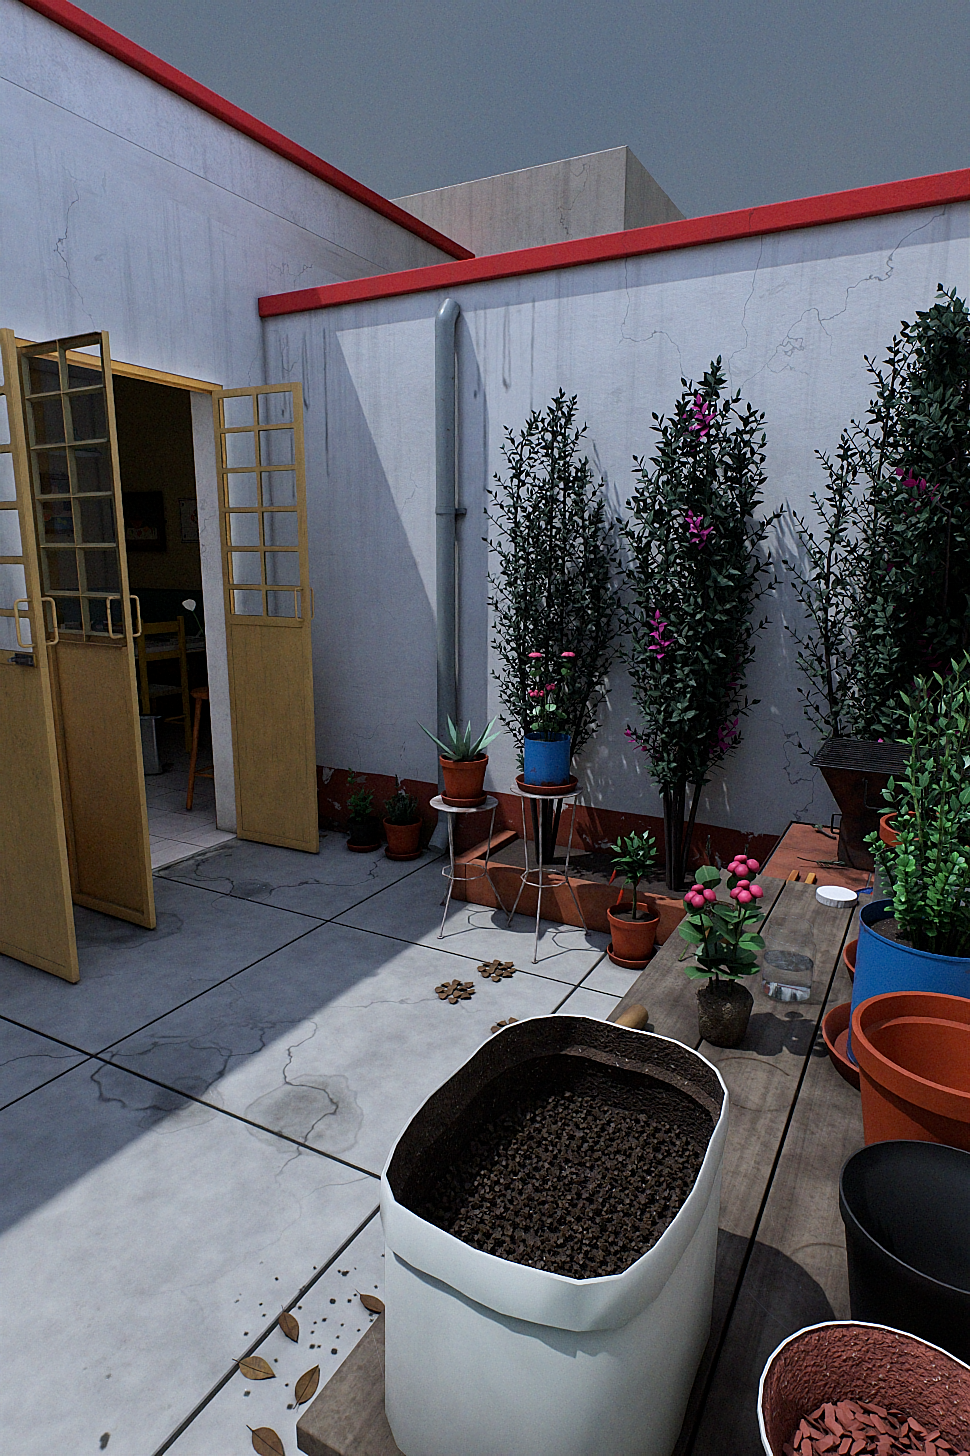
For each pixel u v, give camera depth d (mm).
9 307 2857
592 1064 712
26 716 2562
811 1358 542
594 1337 461
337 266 4261
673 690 2909
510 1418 481
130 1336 1485
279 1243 1687
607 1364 463
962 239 2572
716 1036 1017
